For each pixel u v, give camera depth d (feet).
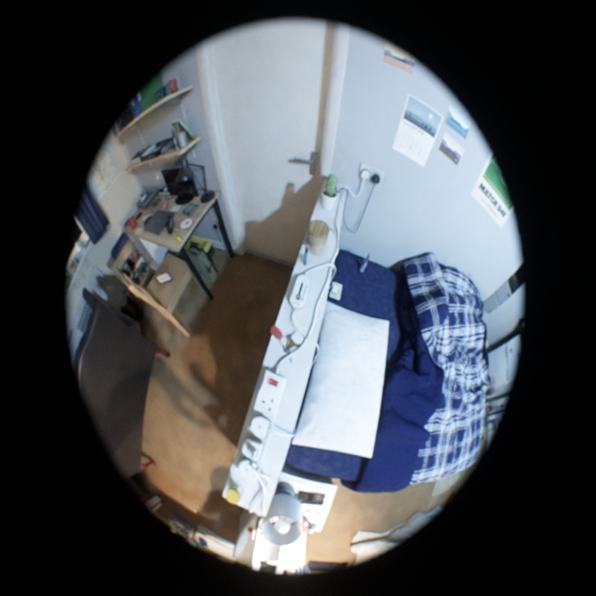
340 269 3.881
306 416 2.355
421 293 2.983
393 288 3.741
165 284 3.903
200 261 4.678
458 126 1.079
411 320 3.059
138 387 2.888
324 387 2.472
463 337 2.589
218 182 3.888
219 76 1.792
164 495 2.373
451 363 2.859
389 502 2.750
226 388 4.300
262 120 2.598
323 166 2.868
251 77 1.850
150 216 3.660
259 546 1.457
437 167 1.867
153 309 5.104
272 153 3.181
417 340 2.701
